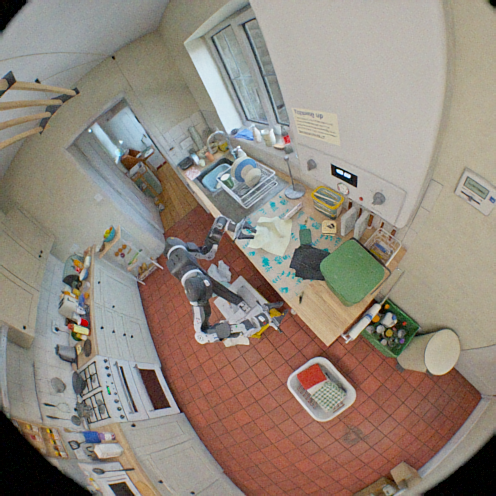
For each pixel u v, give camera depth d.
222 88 1.476
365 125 0.309
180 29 0.893
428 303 0.785
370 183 0.396
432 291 0.714
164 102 1.653
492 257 0.309
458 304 0.545
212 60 1.261
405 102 0.204
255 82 1.128
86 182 1.536
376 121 0.281
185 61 1.270
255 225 1.182
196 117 1.961
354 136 0.354
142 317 1.997
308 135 0.480
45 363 0.582
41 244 1.167
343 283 0.617
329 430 0.822
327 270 0.669
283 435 0.895
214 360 1.516
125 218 2.063
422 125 0.204
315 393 0.989
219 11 0.586
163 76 1.473
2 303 0.379
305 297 0.822
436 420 0.432
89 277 1.512
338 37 0.203
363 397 0.924
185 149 2.107
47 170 1.138
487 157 0.228
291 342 1.443
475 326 0.439
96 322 1.183
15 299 0.541
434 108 0.167
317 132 0.442
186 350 1.647
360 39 0.179
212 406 1.204
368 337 1.142
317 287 0.831
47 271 1.288
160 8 0.693
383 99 0.235
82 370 0.817
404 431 0.533
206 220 2.756
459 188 0.352
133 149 4.176
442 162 0.387
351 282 0.608
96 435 0.384
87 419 0.495
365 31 0.160
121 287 1.956
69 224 1.572
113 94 1.268
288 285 0.885
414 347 0.796
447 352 0.534
